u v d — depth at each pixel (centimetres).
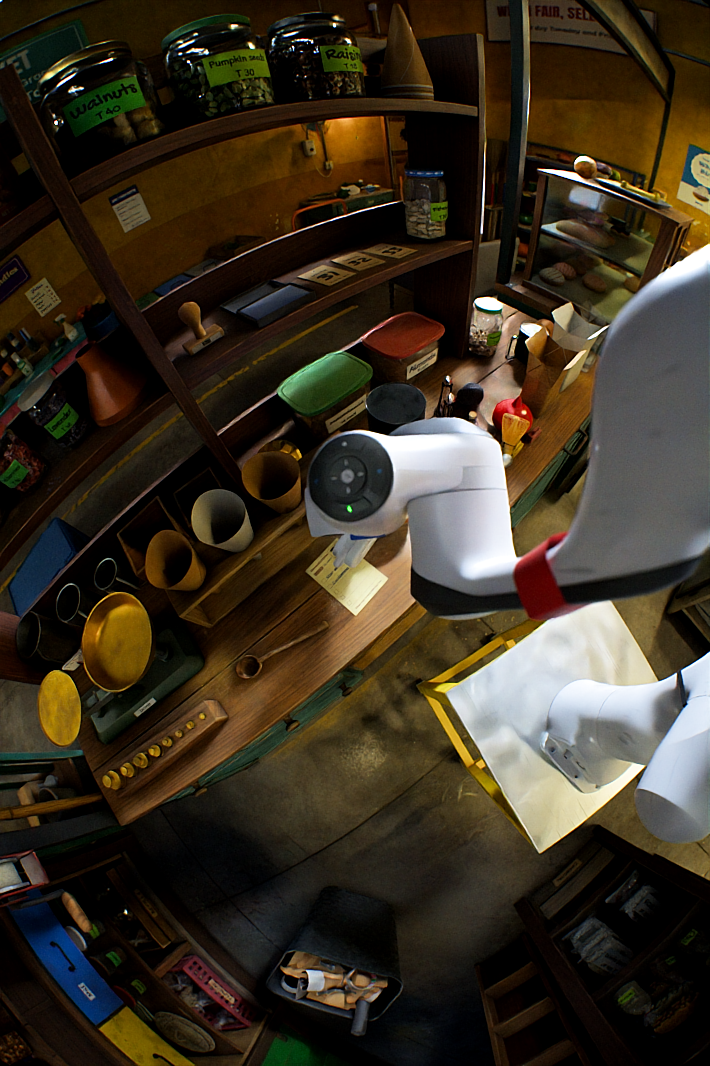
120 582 61.9
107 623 48.3
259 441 80.2
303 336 239.3
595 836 80.6
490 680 52.1
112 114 11.3
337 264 51.6
